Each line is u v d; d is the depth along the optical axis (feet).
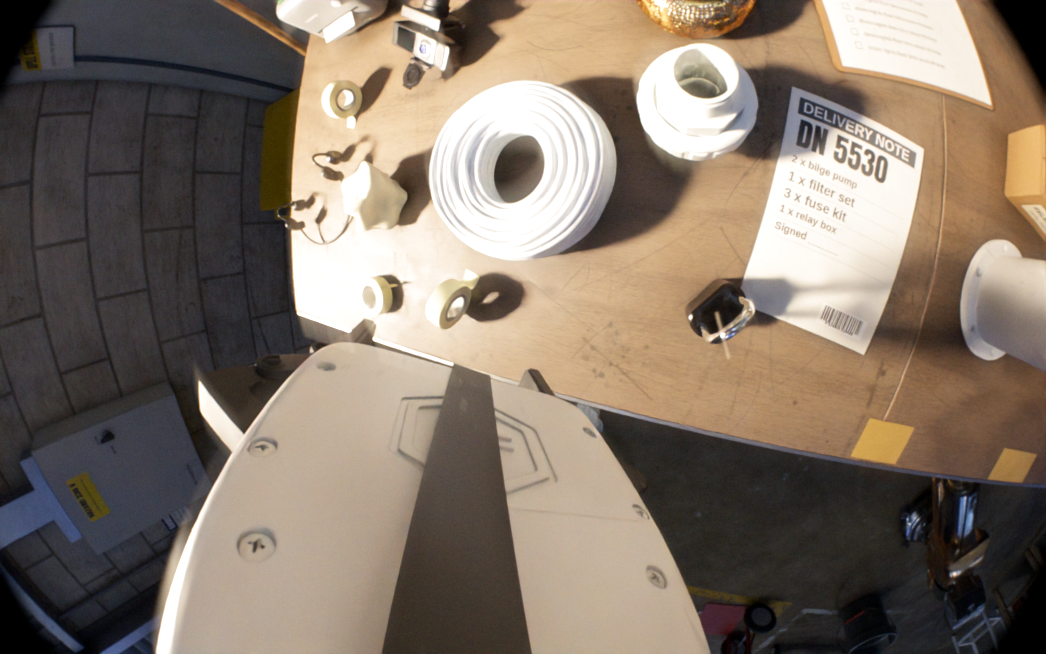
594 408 4.311
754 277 0.774
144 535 2.237
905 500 2.466
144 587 1.979
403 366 0.303
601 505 0.208
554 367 1.117
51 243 1.163
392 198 1.121
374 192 1.051
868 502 2.785
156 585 2.185
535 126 0.759
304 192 1.487
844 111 0.524
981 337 0.407
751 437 0.879
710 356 0.887
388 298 1.335
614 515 0.202
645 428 4.068
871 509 2.765
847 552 2.994
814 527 3.230
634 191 0.864
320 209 1.452
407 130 1.123
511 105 0.765
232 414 0.217
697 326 0.766
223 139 2.835
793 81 0.572
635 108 0.792
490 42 0.895
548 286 1.053
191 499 2.740
